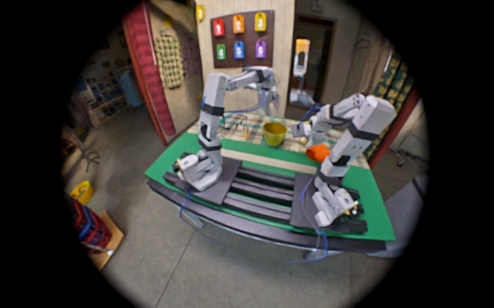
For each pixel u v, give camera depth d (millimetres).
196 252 720
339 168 209
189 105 2013
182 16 1086
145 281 489
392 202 516
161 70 1136
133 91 2555
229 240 806
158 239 752
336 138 543
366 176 353
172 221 889
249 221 283
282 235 252
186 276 578
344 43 1012
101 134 2390
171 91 1530
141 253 636
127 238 697
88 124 3041
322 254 468
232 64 725
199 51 1720
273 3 397
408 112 437
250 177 368
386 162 1315
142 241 711
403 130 1268
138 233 754
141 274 518
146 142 1820
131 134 2119
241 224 278
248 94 864
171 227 848
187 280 558
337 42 1046
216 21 512
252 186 327
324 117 238
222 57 694
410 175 1053
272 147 490
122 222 794
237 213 297
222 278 593
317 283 514
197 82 2016
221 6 460
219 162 331
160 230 813
